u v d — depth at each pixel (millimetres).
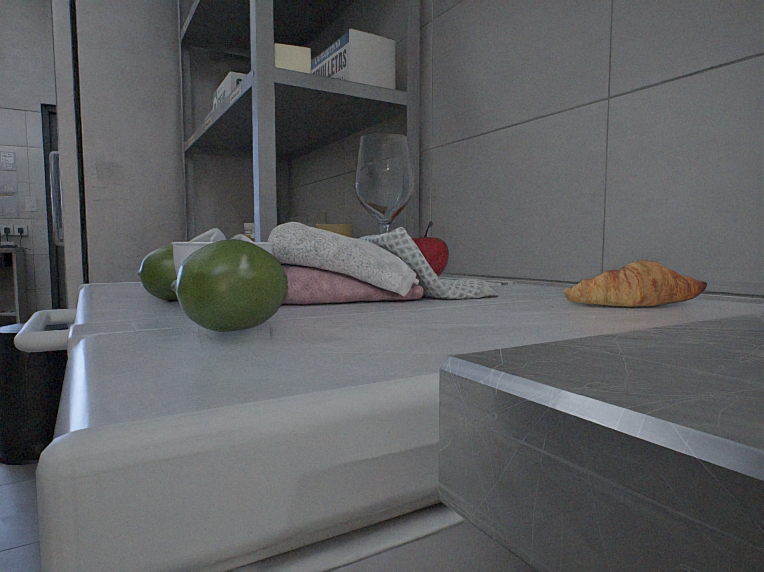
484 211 999
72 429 168
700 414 83
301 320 394
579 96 798
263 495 175
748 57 595
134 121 1688
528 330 347
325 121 1395
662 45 681
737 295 616
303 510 183
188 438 162
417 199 1168
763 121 584
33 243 4026
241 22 1584
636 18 711
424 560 215
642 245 717
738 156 608
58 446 149
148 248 1737
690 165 656
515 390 105
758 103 587
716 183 630
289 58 1084
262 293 311
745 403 88
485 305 495
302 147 1759
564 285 838
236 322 312
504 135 943
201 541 165
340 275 504
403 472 205
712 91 630
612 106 749
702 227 646
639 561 81
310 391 201
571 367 115
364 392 200
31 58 3926
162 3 1705
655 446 78
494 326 364
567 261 831
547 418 97
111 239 1678
